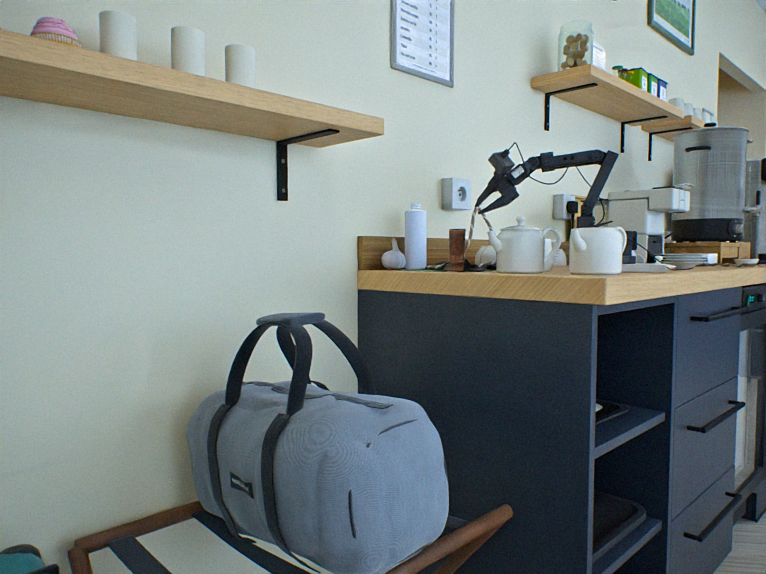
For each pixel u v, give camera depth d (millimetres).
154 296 1025
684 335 1282
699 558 1428
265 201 1178
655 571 1281
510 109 1786
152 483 1037
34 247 890
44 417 909
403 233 1471
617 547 1149
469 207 1598
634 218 1715
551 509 1028
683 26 2767
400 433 766
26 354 888
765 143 4000
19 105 868
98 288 958
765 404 1951
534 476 1050
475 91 1657
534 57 1870
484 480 1128
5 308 866
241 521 868
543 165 1278
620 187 2372
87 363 951
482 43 1671
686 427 1318
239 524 910
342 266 1331
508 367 1079
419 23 1473
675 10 2685
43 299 901
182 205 1054
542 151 1929
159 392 1039
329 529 728
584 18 2096
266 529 829
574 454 993
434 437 805
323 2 1261
